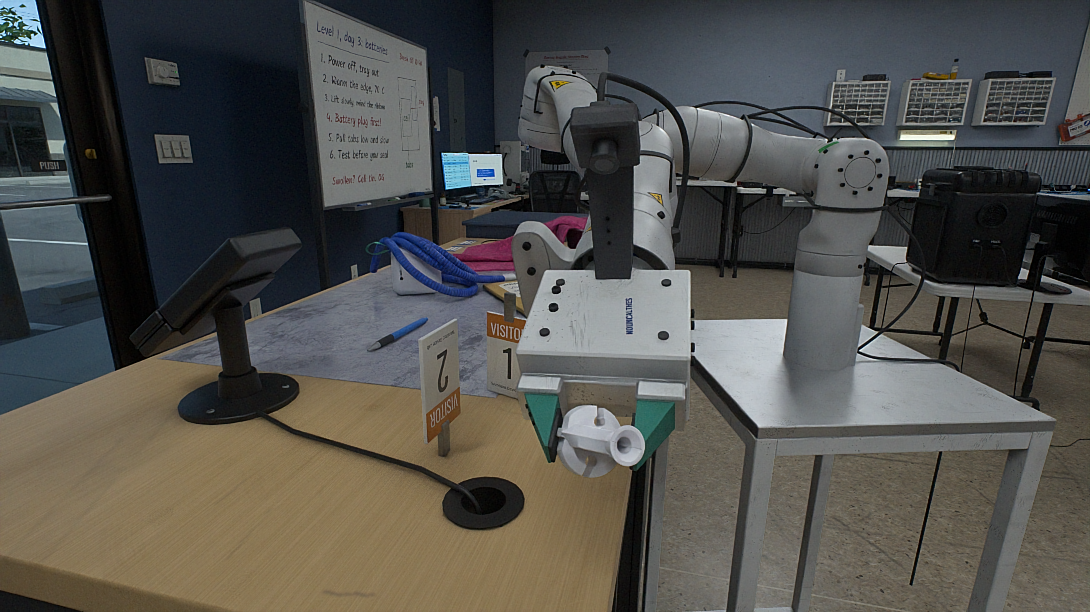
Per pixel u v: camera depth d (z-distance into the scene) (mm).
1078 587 1548
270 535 359
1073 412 2605
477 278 963
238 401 531
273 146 2825
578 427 268
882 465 2149
